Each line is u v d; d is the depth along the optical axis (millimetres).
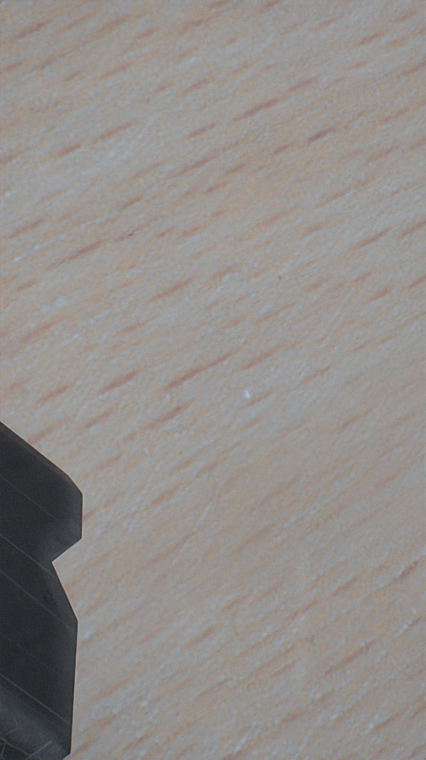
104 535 388
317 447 413
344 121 423
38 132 388
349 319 420
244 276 408
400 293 427
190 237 402
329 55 423
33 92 388
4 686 67
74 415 386
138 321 395
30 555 73
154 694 390
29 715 67
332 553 413
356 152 424
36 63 389
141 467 393
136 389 394
